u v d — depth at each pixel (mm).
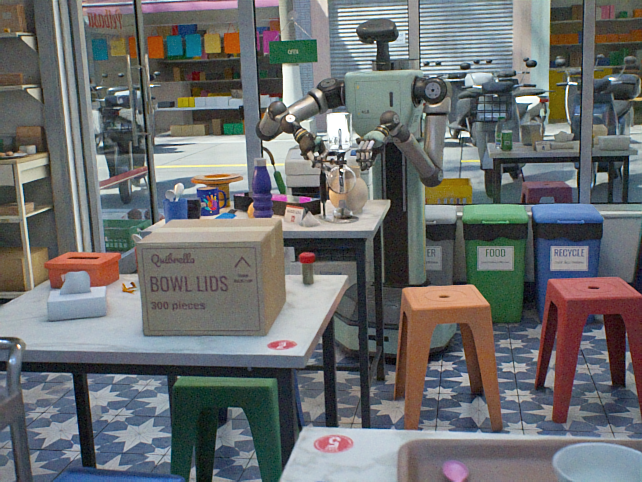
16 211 4440
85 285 1912
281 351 1611
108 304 1981
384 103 3459
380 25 3412
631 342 2897
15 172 4316
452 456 1147
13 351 1332
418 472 1111
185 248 1686
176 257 1692
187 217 3005
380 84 3449
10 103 4680
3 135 4721
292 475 1126
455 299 2928
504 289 4019
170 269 1699
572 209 4018
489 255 3989
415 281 3780
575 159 4684
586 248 3905
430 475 1106
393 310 3534
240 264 1679
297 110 3496
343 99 3529
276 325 1772
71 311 1868
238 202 3189
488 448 1147
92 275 2109
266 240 1720
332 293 2000
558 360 2933
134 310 1924
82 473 1770
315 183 4106
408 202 3715
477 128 7786
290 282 2115
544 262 3955
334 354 2157
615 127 7426
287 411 1654
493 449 1146
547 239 3925
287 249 4560
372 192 4178
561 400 2930
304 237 2767
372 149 3159
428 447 1156
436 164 3410
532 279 4402
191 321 1717
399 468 1088
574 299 2886
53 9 4525
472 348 3185
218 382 2248
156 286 1710
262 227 1800
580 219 3873
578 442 1141
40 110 4659
